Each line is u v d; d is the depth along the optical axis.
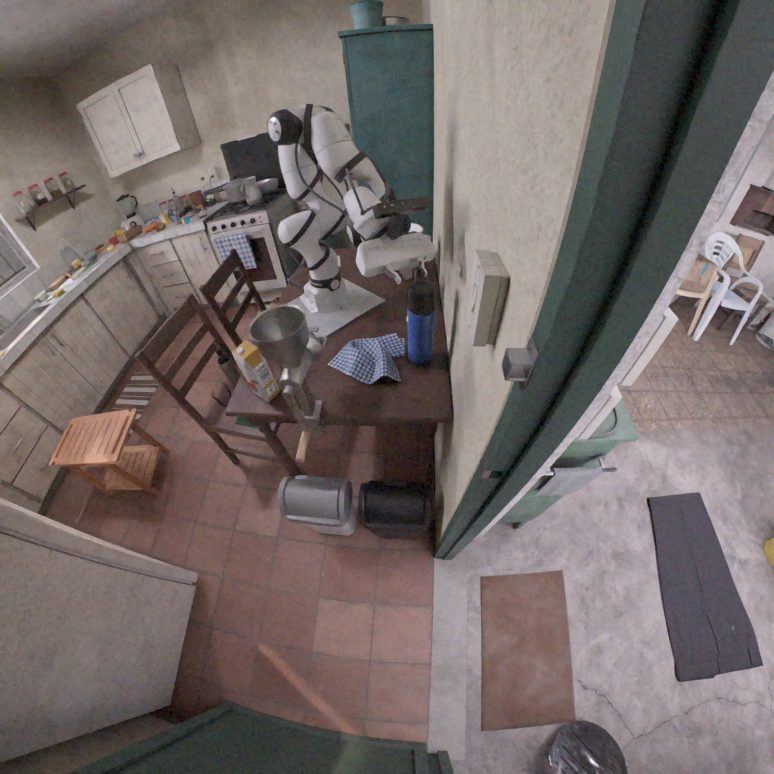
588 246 0.166
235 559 1.239
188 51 1.259
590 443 0.589
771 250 1.780
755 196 1.423
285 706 0.824
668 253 0.145
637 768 0.522
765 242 1.747
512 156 0.264
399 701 0.837
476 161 0.426
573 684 0.782
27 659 0.366
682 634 0.780
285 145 0.661
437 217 1.217
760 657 0.616
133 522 1.340
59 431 1.491
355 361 0.919
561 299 0.204
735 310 1.838
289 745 0.625
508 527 1.268
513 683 0.831
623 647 0.831
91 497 1.430
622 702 0.692
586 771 0.526
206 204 2.278
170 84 1.327
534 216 0.235
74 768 0.330
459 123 0.526
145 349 0.934
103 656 0.571
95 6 0.725
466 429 0.623
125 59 1.207
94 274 1.680
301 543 1.292
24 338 1.195
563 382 0.275
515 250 0.298
